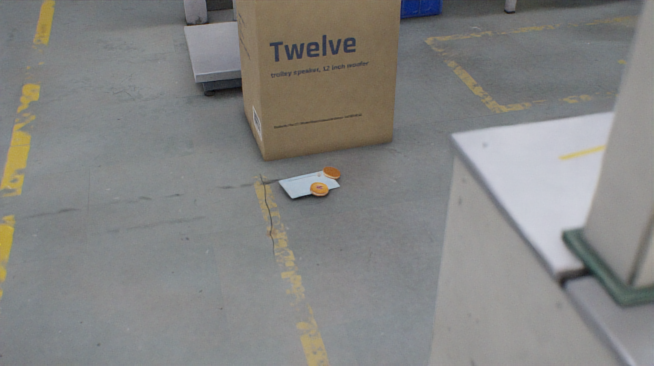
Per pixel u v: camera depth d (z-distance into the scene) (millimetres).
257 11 2033
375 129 2394
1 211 2100
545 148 962
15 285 1831
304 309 1760
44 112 2615
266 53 2116
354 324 1717
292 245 1970
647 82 639
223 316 1739
